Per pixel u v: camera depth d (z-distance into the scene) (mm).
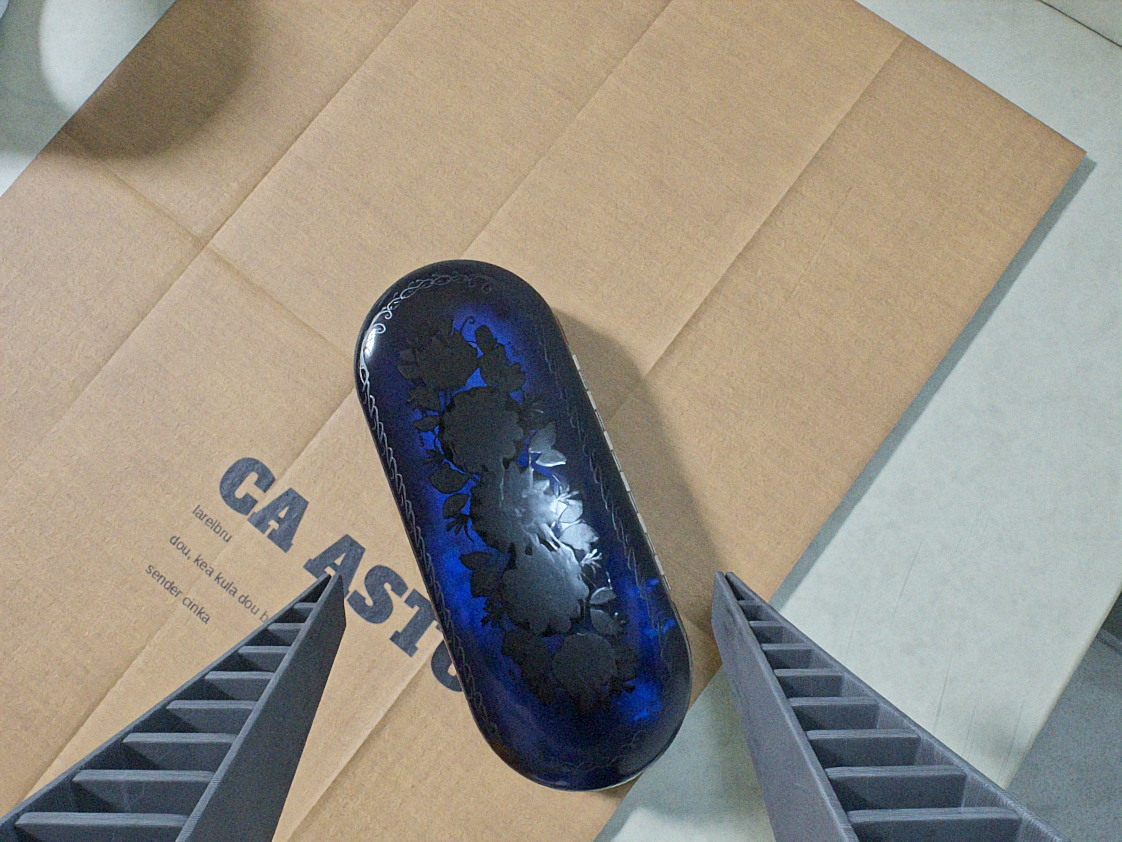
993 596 247
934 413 257
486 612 219
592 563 220
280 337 264
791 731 123
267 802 129
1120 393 256
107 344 266
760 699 140
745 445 253
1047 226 265
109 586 254
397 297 235
